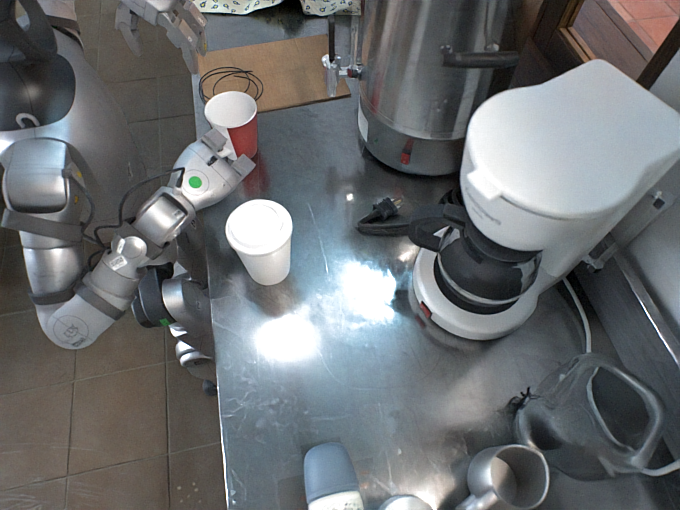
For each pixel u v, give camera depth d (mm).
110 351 1587
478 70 646
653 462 610
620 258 655
